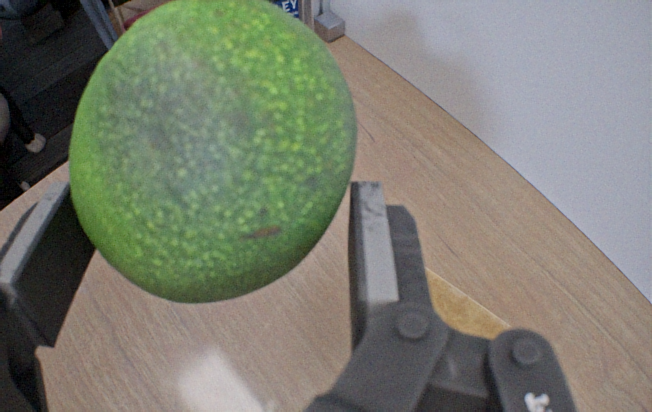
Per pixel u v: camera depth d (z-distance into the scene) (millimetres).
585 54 334
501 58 417
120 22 1270
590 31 316
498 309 419
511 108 446
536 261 441
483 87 462
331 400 61
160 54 72
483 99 472
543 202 474
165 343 409
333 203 92
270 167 75
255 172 74
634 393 366
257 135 73
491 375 68
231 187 74
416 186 486
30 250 89
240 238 80
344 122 86
